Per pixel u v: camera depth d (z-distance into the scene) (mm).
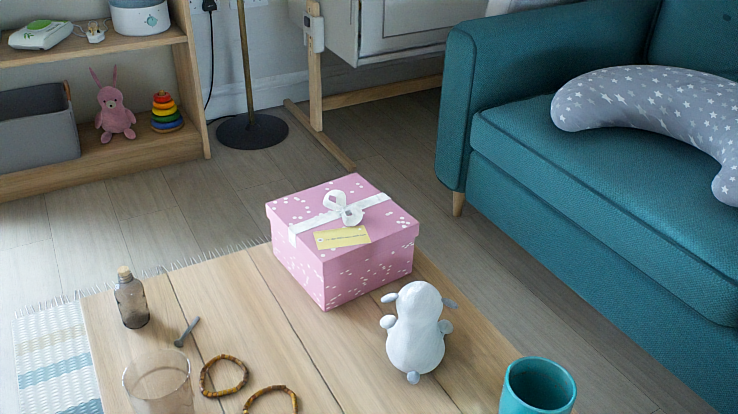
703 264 1043
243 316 909
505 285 1604
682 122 1295
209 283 967
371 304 937
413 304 766
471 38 1473
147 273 1608
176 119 2078
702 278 1042
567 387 717
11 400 1270
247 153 2146
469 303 944
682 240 1085
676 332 1166
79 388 1293
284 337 876
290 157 2130
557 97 1369
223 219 1817
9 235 1728
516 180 1432
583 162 1287
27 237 1722
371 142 2235
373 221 940
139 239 1727
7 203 1857
